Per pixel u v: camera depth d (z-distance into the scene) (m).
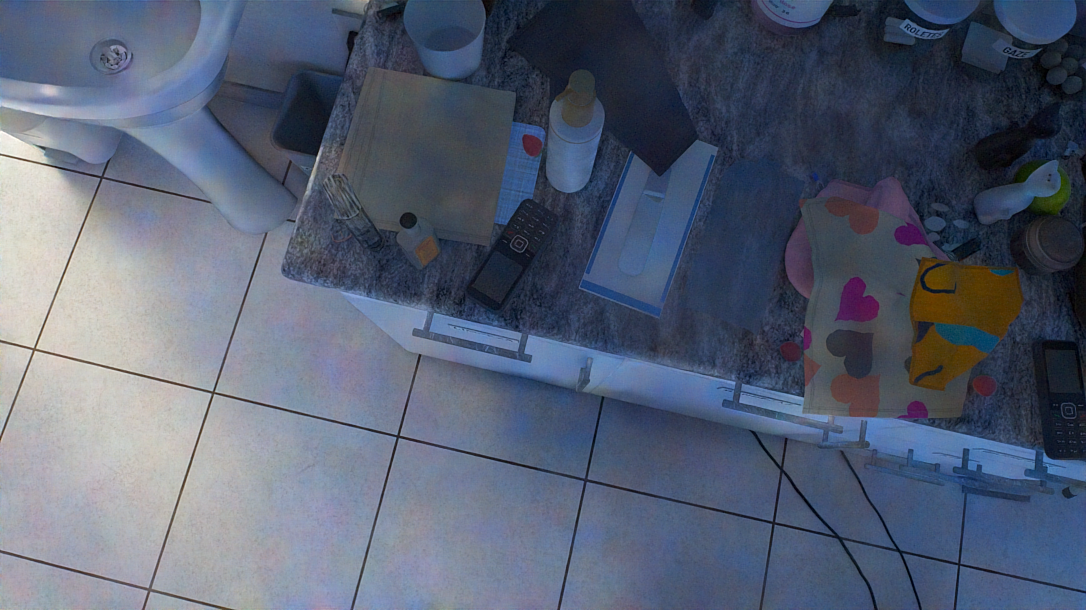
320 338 1.631
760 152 0.838
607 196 0.817
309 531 1.535
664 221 0.812
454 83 0.833
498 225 0.804
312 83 1.526
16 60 1.072
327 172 0.810
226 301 1.641
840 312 0.786
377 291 0.783
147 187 1.696
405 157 0.811
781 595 1.544
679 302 0.792
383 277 0.785
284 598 1.502
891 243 0.790
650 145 0.831
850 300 0.784
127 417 1.573
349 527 1.540
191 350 1.612
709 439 1.615
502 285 0.776
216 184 1.433
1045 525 1.600
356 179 0.805
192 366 1.604
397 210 0.800
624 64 0.852
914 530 1.587
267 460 1.565
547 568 1.538
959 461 1.223
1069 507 1.612
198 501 1.539
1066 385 0.776
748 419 1.316
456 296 0.784
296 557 1.522
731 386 0.972
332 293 1.656
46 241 1.656
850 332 0.789
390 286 0.783
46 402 1.573
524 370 1.360
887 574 1.563
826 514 1.587
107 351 1.604
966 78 0.872
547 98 0.842
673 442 1.610
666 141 0.831
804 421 0.882
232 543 1.522
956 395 0.768
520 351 0.888
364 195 0.801
